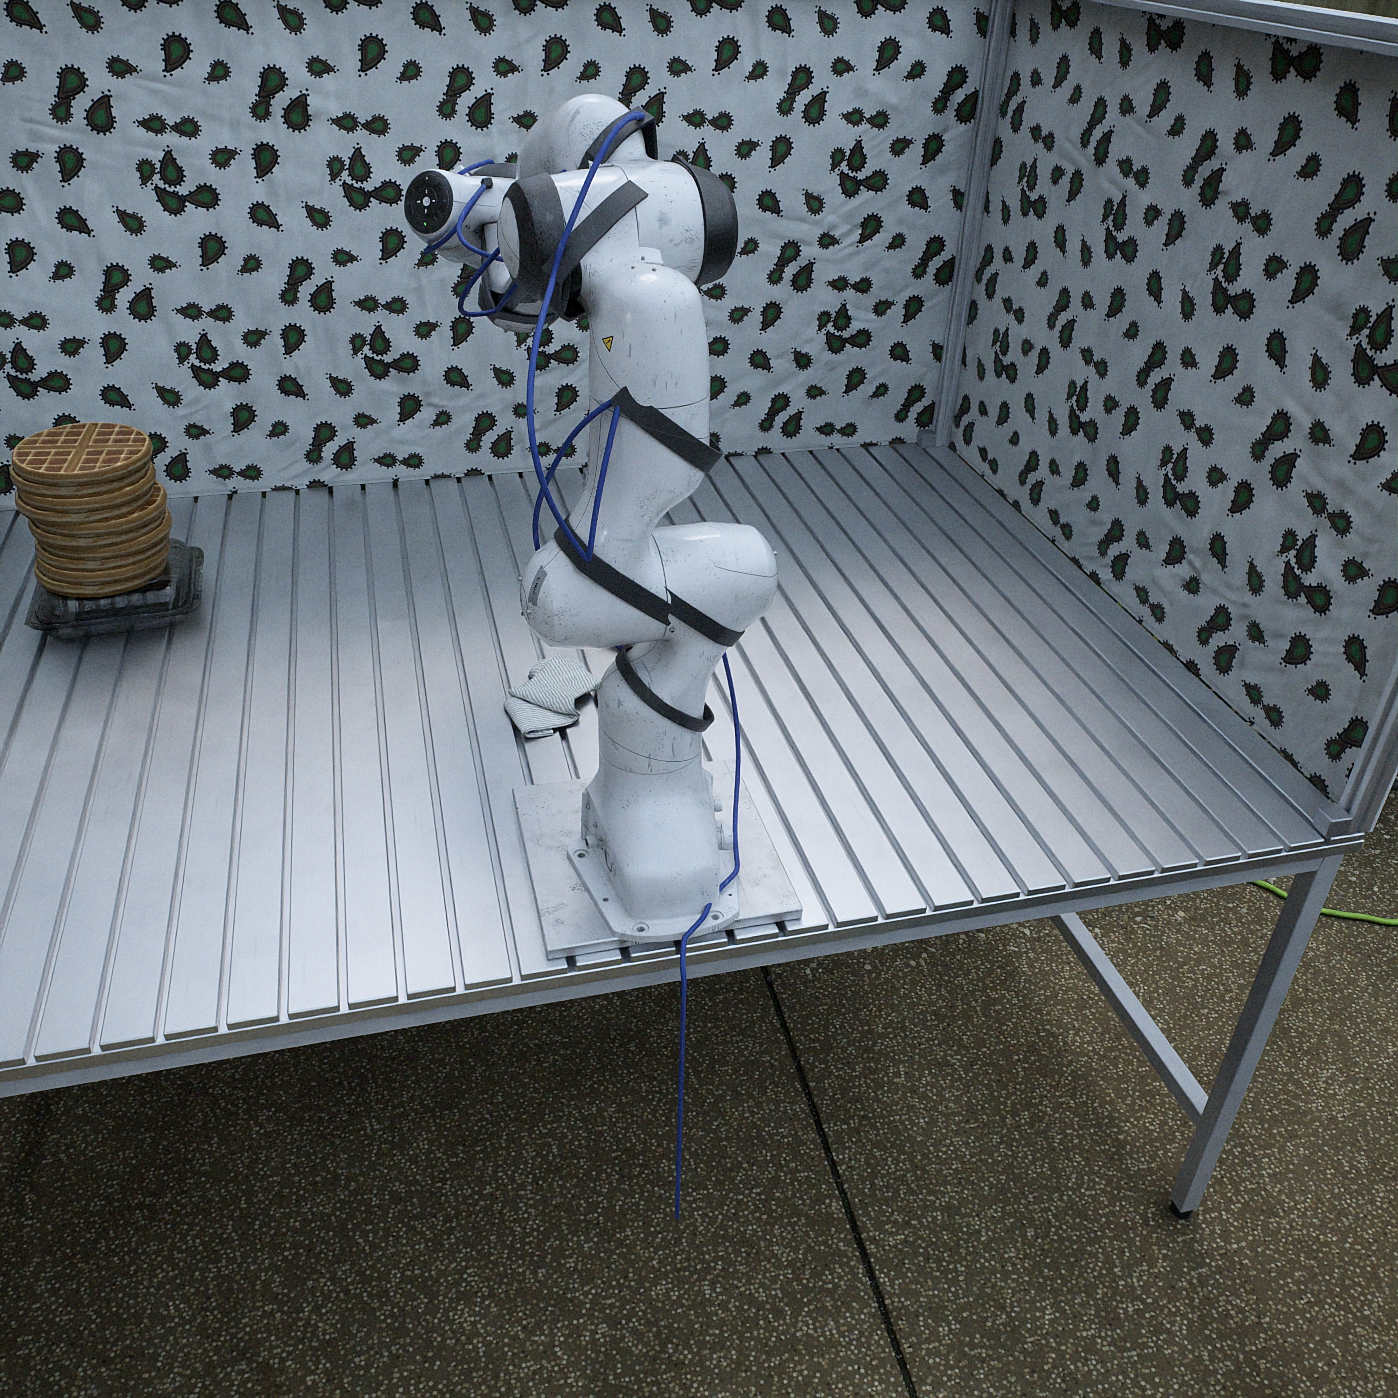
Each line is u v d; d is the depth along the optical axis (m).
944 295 2.315
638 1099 2.070
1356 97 1.371
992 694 1.710
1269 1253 1.870
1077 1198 1.939
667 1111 2.052
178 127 1.855
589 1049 2.155
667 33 1.954
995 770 1.564
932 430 2.454
